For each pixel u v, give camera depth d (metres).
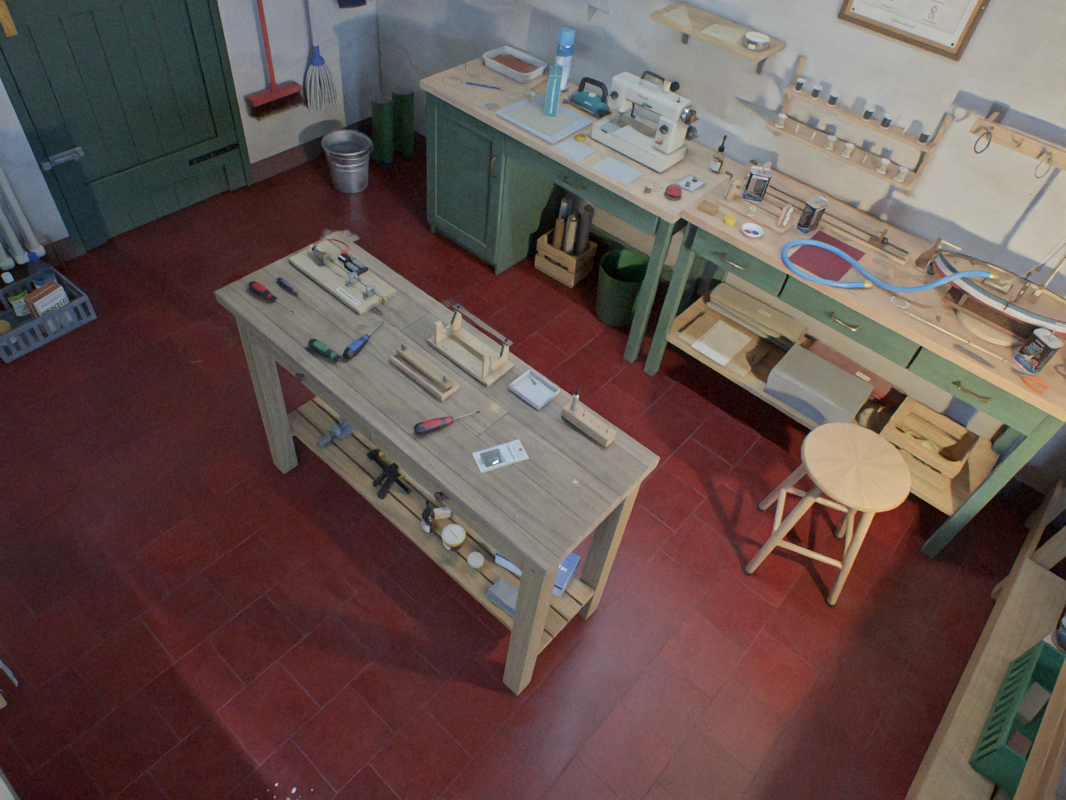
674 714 2.145
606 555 2.027
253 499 2.505
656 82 2.873
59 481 2.486
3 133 2.779
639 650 2.266
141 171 3.271
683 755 2.070
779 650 2.307
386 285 2.073
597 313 3.277
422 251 3.503
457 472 1.680
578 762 2.033
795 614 2.395
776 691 2.218
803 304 2.385
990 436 2.711
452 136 3.120
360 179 3.734
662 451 2.806
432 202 3.441
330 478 2.590
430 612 2.289
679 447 2.827
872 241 2.429
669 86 2.607
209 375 2.862
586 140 2.834
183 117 3.304
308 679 2.120
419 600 2.312
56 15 2.703
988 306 2.143
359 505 2.527
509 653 2.004
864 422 2.654
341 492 2.555
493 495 1.647
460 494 1.641
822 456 2.178
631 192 2.613
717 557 2.513
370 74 3.939
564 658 2.228
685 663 2.251
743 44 2.423
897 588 2.494
